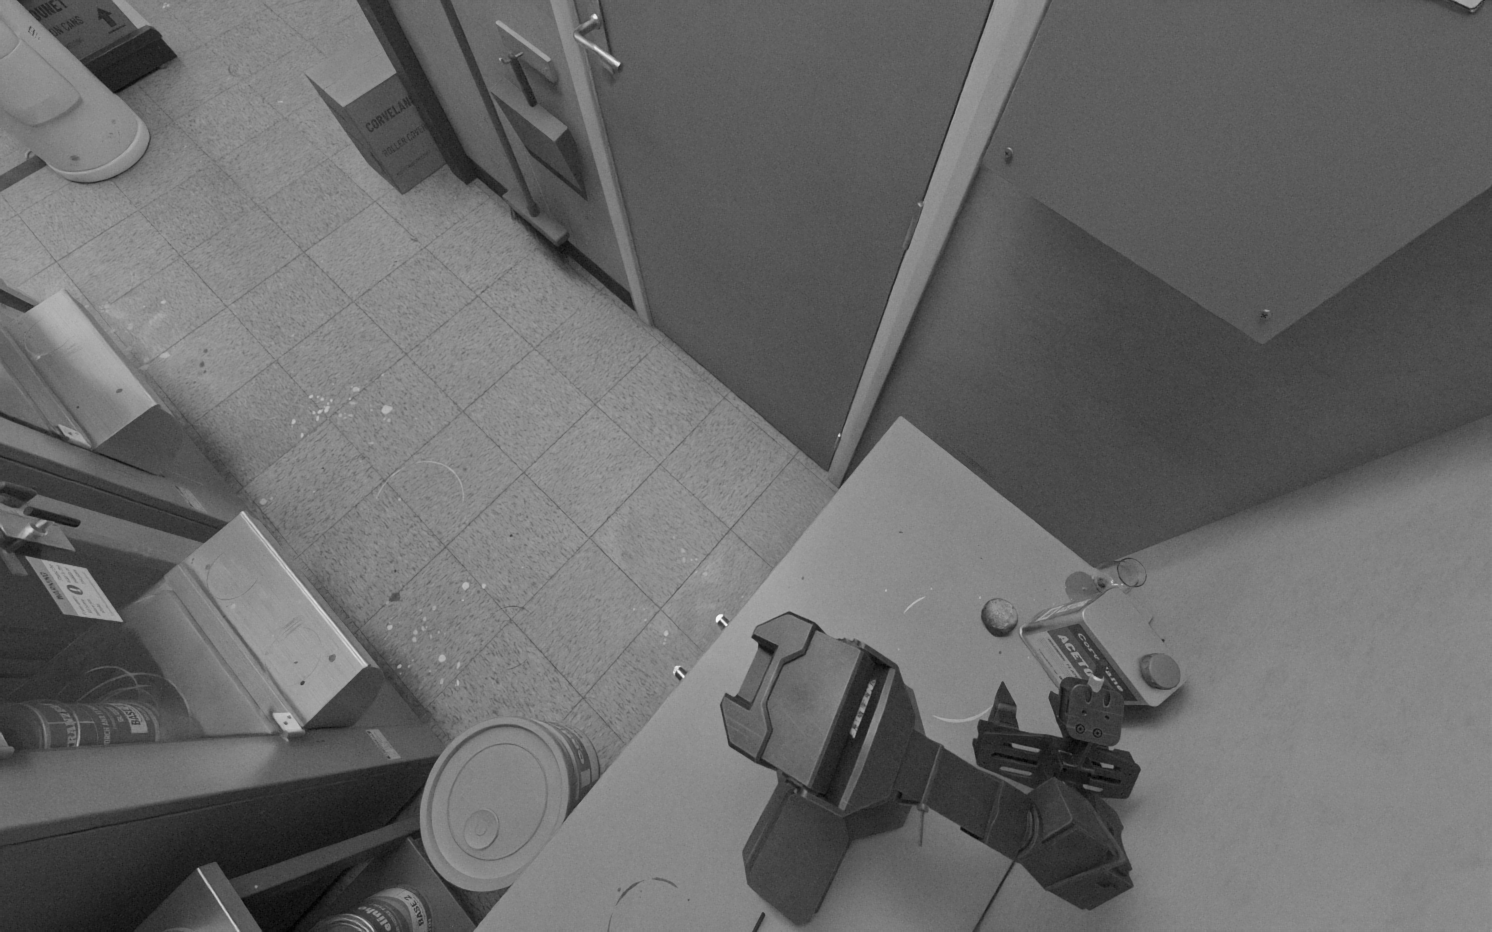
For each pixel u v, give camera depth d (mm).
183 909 801
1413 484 588
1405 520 565
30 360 1385
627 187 1477
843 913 715
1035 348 903
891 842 743
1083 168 572
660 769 766
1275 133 454
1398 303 552
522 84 1385
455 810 1219
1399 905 360
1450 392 572
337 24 2566
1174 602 835
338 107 1953
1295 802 466
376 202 2225
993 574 866
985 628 838
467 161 2203
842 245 1055
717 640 824
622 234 1662
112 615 946
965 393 1100
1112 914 551
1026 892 683
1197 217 532
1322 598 590
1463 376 556
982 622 841
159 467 1447
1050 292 813
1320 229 475
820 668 406
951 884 728
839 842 694
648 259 1694
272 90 2418
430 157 2232
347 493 1820
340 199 2226
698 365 2006
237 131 2335
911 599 850
